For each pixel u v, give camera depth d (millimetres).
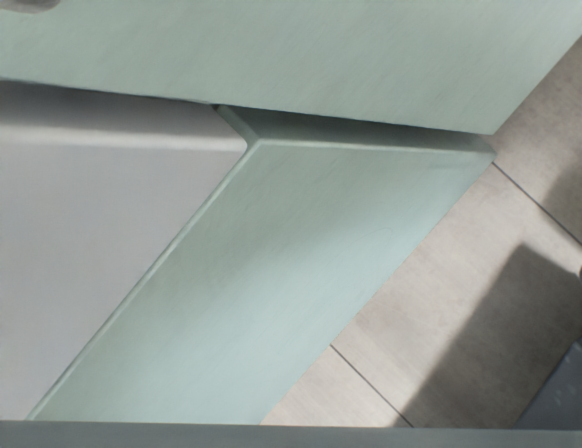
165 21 317
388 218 625
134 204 372
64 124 315
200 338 534
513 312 832
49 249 351
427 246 850
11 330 372
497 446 51
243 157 421
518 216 829
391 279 858
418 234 704
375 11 419
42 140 304
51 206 332
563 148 818
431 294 850
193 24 330
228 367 605
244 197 446
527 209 827
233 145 398
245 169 426
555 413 634
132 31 309
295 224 516
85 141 321
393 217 632
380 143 532
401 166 572
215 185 410
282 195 476
